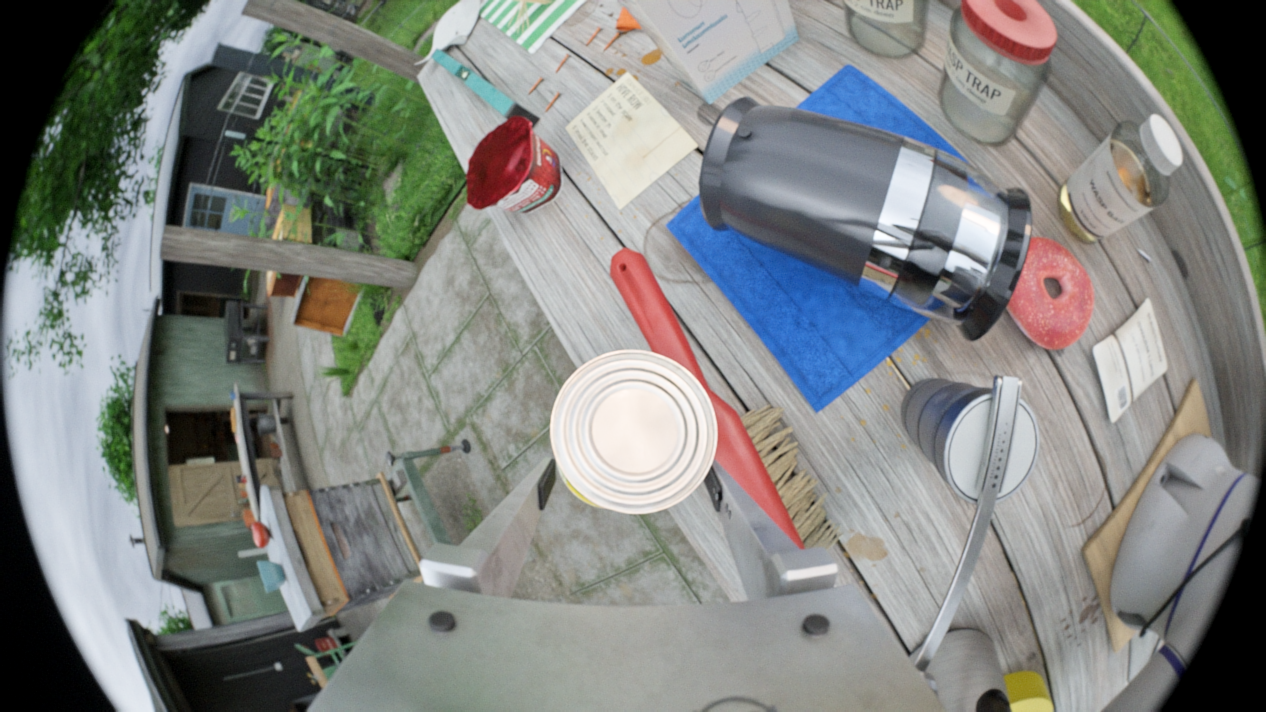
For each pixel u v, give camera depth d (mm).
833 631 62
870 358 272
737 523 133
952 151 233
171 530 2097
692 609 75
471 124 531
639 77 385
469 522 1680
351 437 2446
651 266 371
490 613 70
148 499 1858
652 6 219
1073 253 181
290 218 1694
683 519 347
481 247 1691
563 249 423
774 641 63
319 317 2291
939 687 154
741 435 260
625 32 397
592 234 405
